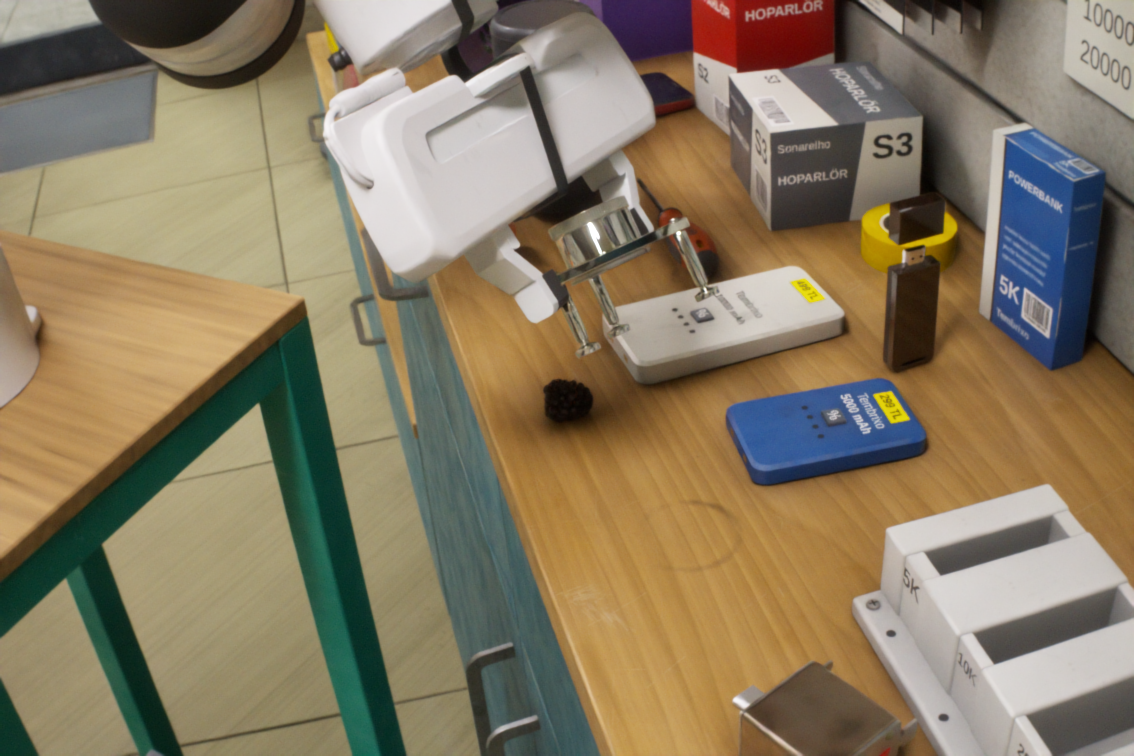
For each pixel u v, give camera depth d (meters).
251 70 0.731
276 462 1.039
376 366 2.462
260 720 1.755
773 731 0.531
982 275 0.817
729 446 0.739
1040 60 0.784
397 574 1.990
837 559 0.656
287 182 3.155
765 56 1.027
